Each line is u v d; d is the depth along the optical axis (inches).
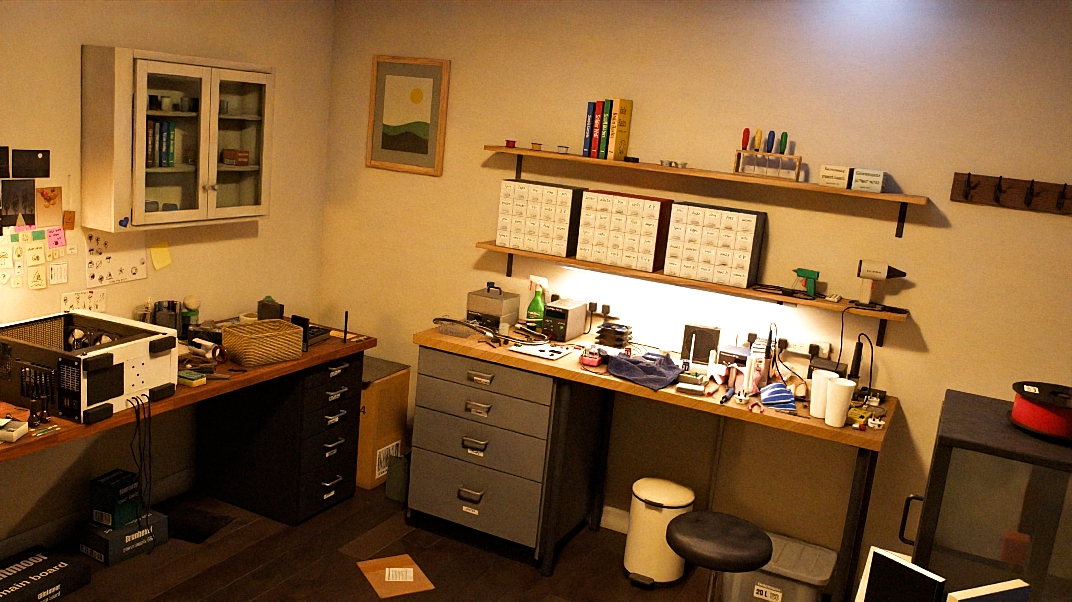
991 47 122.98
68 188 126.45
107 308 135.90
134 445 145.11
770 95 136.93
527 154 148.00
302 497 147.09
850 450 138.87
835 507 141.08
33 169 121.12
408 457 168.51
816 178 135.62
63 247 127.38
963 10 123.87
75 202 127.85
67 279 128.75
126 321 119.89
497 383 138.22
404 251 170.33
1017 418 72.64
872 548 90.22
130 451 144.58
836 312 137.00
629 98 146.82
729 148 140.78
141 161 127.54
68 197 126.70
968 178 123.74
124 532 131.40
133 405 110.57
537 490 137.69
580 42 149.21
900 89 128.80
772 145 133.90
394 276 172.12
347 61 170.19
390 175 169.39
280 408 145.24
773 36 135.54
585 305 152.00
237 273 159.25
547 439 136.47
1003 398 128.33
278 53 158.73
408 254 170.02
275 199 164.62
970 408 77.51
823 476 141.25
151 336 114.18
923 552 71.23
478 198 161.74
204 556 135.53
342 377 151.66
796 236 138.10
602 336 148.28
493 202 160.51
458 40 159.18
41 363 105.49
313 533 146.16
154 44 135.11
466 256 164.48
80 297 131.23
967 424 72.78
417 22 162.34
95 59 123.23
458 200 163.62
